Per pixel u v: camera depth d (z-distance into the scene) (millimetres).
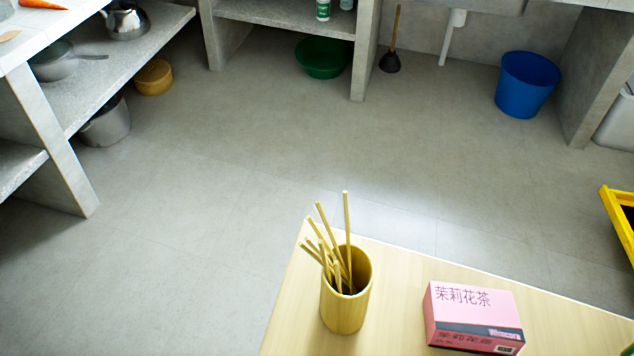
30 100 1202
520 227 1540
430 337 607
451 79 2258
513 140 1898
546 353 621
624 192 1461
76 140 1845
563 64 2081
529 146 1870
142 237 1479
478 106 2083
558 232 1528
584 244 1494
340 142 1871
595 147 1874
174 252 1436
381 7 2248
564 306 674
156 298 1315
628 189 1693
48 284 1349
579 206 1621
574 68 1942
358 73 1988
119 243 1460
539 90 1863
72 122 1395
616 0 1419
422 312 659
